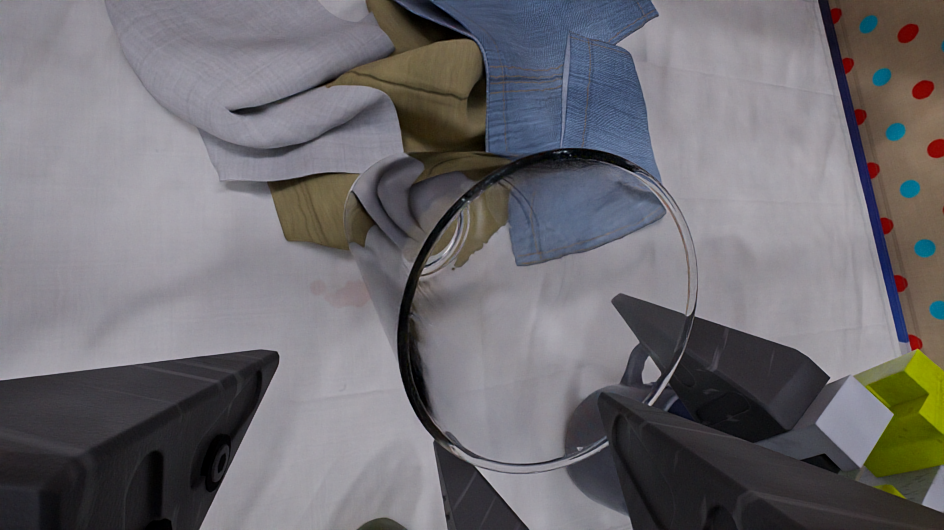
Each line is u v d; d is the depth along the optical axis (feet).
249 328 0.952
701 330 0.527
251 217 0.991
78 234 0.875
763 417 0.472
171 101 0.919
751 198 1.584
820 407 0.452
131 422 0.169
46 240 0.855
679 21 1.613
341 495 0.959
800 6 1.906
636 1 1.539
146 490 0.180
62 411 0.170
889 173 1.816
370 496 0.979
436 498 1.027
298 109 0.977
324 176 0.987
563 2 1.400
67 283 0.855
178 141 0.966
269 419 0.935
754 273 1.525
